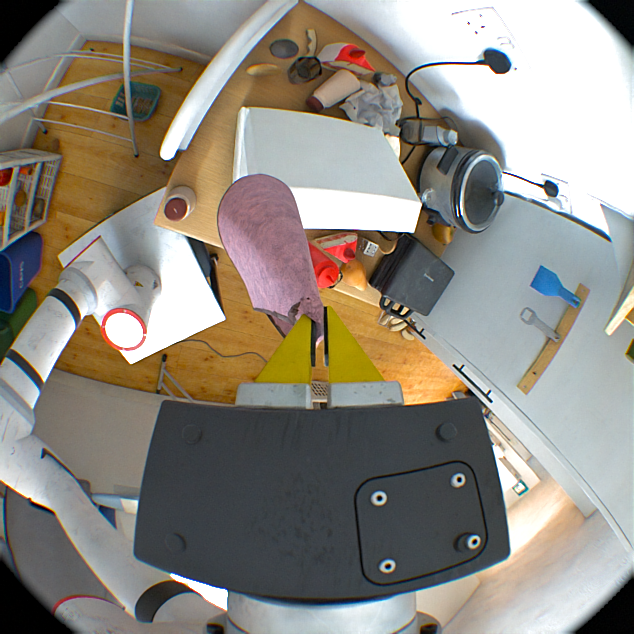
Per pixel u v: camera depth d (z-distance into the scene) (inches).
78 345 41.58
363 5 9.02
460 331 29.32
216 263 45.88
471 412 2.81
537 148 14.82
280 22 10.88
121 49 16.43
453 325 30.30
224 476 2.33
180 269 25.78
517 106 11.91
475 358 26.88
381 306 29.65
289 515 2.06
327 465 2.48
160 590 3.34
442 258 33.67
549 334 19.39
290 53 13.00
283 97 15.36
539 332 21.23
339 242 22.38
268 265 6.93
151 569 4.35
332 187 13.03
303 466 2.47
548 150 13.77
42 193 23.34
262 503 2.15
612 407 12.07
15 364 6.73
